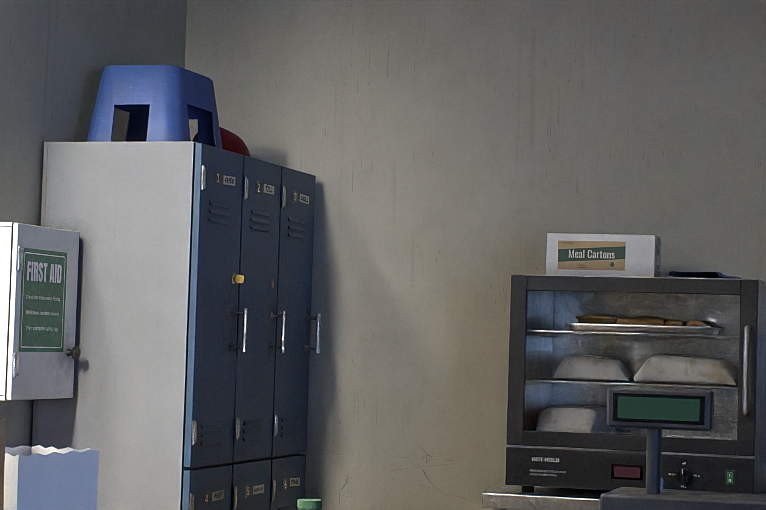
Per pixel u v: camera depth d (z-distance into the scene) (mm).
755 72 5419
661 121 5492
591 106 5557
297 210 5595
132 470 4901
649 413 2750
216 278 5004
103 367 4941
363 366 5725
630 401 2760
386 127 5744
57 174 5012
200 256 4898
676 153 5474
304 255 5660
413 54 5730
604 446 4988
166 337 4892
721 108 5442
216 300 5007
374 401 5708
